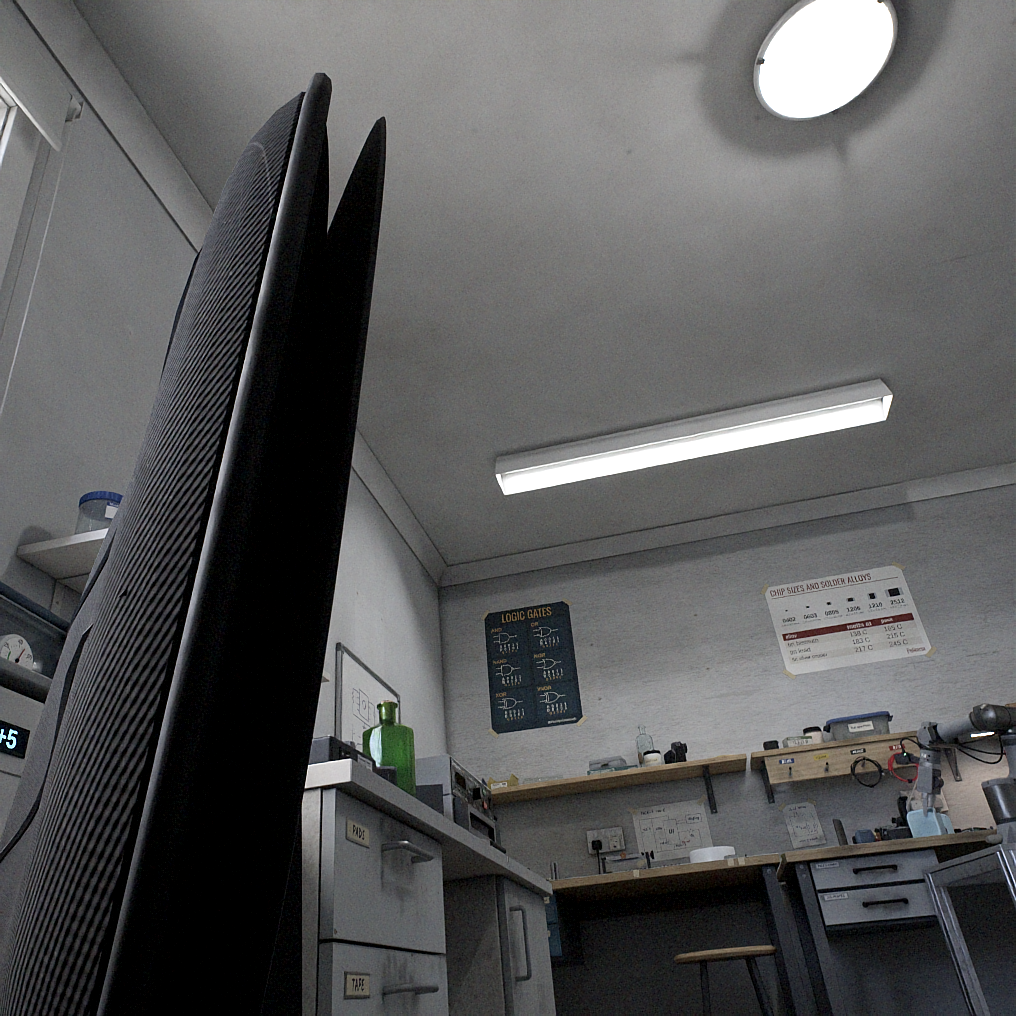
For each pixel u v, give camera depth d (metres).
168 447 0.208
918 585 3.785
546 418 3.283
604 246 2.566
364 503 3.393
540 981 1.994
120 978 0.154
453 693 4.025
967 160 2.426
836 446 3.643
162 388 0.235
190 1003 0.215
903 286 2.837
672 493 3.859
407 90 2.088
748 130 2.271
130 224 2.050
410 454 3.410
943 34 2.100
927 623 3.699
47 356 1.653
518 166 2.299
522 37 2.002
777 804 3.488
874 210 2.547
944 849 2.857
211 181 2.258
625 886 3.055
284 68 2.016
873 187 2.473
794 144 2.322
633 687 3.847
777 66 2.064
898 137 2.337
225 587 0.176
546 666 3.985
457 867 1.694
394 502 3.677
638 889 3.168
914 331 3.039
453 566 4.271
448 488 3.654
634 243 2.567
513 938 1.812
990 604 3.680
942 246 2.699
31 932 0.175
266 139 0.278
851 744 3.333
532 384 3.097
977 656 3.591
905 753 3.012
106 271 1.909
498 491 3.711
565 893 3.079
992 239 2.695
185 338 0.236
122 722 0.172
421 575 4.040
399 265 2.558
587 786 3.579
